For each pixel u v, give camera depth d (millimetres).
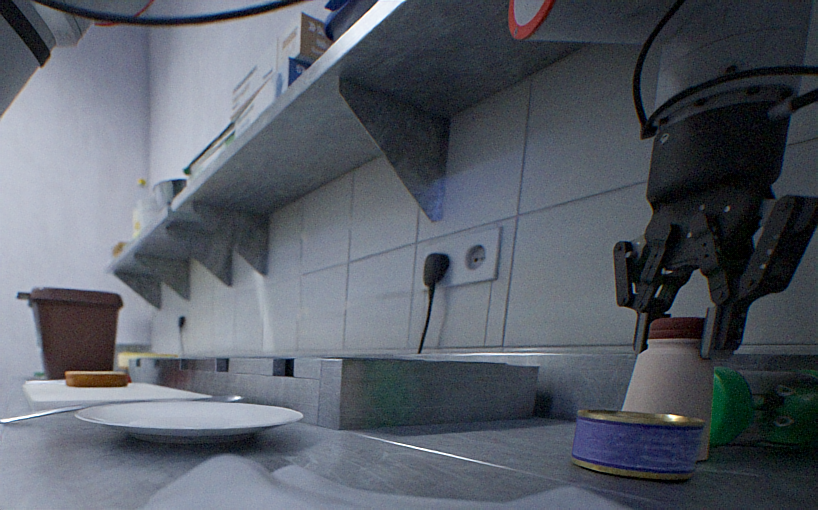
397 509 195
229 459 201
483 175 722
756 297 298
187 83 1820
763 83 276
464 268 760
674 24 297
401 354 849
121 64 2214
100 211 2300
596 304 594
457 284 775
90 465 284
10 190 2106
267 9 247
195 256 1501
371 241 959
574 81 592
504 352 714
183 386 880
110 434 404
